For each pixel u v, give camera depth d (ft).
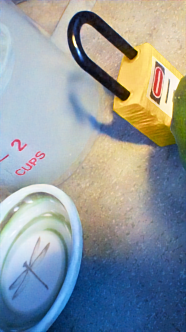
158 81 0.945
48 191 1.060
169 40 1.135
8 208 1.140
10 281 1.100
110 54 1.249
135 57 0.950
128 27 1.247
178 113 0.672
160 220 0.951
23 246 1.119
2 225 1.152
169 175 0.981
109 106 1.173
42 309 1.004
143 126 0.967
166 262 0.906
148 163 1.027
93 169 1.122
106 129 1.148
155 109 0.931
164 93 0.953
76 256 0.938
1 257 1.142
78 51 0.845
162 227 0.942
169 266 0.898
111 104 1.171
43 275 1.043
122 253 0.976
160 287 0.893
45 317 0.923
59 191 1.038
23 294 1.058
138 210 0.994
